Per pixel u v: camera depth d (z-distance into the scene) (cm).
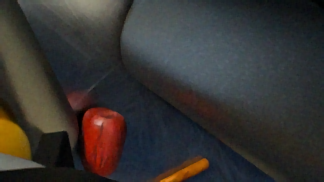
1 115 25.6
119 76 34.4
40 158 8.9
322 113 21.7
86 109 33.7
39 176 5.7
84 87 33.1
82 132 33.0
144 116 37.0
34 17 29.4
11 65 27.2
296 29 23.6
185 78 27.4
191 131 40.6
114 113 33.2
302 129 22.1
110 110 33.3
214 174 44.1
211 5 27.5
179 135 39.9
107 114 32.9
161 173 40.1
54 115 30.0
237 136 24.9
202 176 43.3
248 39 25.3
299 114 22.4
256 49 24.8
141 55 30.3
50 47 30.6
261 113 23.6
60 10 30.2
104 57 33.2
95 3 31.5
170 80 28.4
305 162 21.7
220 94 25.5
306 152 21.8
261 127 23.6
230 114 25.0
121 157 37.0
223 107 25.3
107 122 32.2
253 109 24.0
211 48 26.7
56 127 30.3
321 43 22.6
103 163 33.0
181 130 39.8
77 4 30.7
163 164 39.9
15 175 5.6
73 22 31.0
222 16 26.8
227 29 26.3
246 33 25.4
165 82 28.9
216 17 27.0
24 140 26.4
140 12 31.1
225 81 25.5
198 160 42.2
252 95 24.2
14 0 27.1
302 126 22.1
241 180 46.8
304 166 21.8
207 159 42.9
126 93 35.3
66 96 32.5
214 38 26.7
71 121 31.4
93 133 32.3
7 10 26.4
